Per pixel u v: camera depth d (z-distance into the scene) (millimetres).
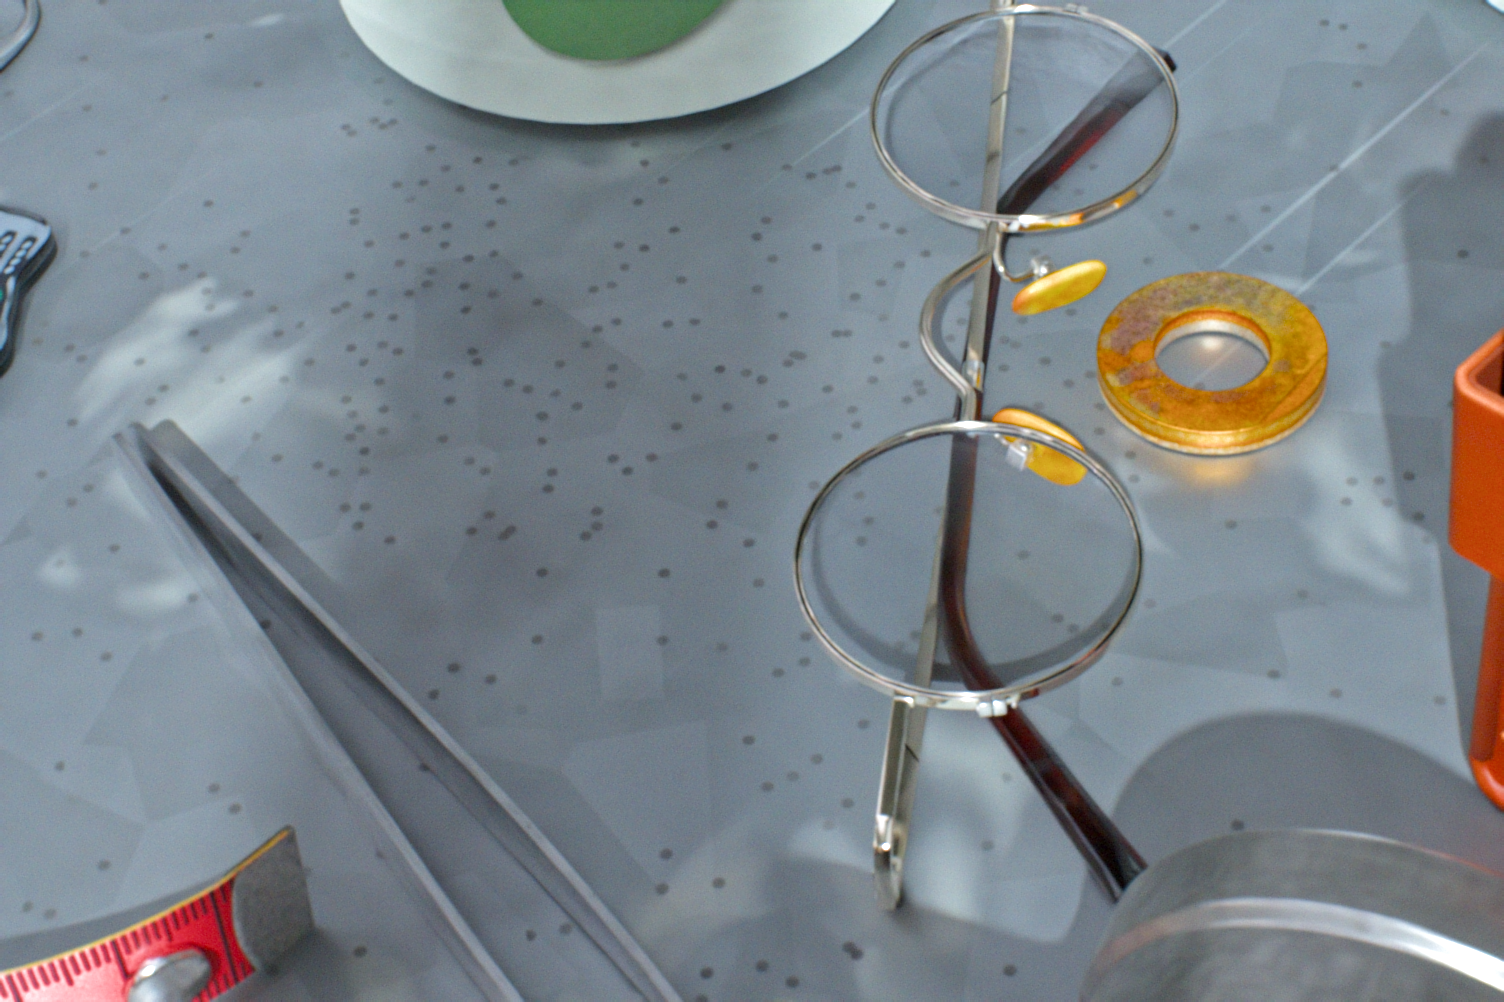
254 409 381
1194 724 337
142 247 403
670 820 333
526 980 320
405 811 336
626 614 354
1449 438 364
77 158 417
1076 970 316
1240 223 393
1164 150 372
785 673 346
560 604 356
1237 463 364
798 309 387
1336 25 419
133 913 329
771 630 351
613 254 396
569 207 403
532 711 345
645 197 404
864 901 324
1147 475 363
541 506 366
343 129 418
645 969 311
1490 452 293
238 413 381
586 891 317
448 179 409
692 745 340
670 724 342
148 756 344
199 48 432
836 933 321
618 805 335
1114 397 368
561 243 399
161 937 308
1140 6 425
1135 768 334
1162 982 257
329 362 386
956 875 325
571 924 324
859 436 371
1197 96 411
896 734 319
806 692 344
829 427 372
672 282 392
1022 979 316
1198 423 363
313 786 339
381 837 326
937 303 359
